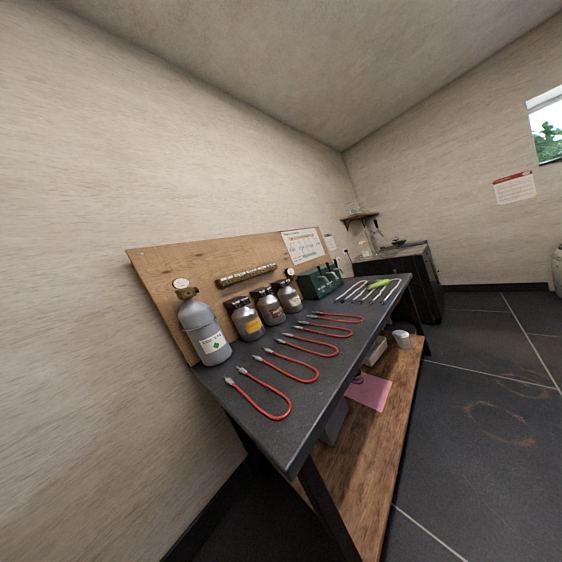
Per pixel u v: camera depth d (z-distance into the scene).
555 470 0.597
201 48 0.874
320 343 0.595
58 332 0.509
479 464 0.655
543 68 1.255
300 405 0.383
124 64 0.758
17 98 0.539
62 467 0.472
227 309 0.798
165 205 0.763
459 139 1.623
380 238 2.390
